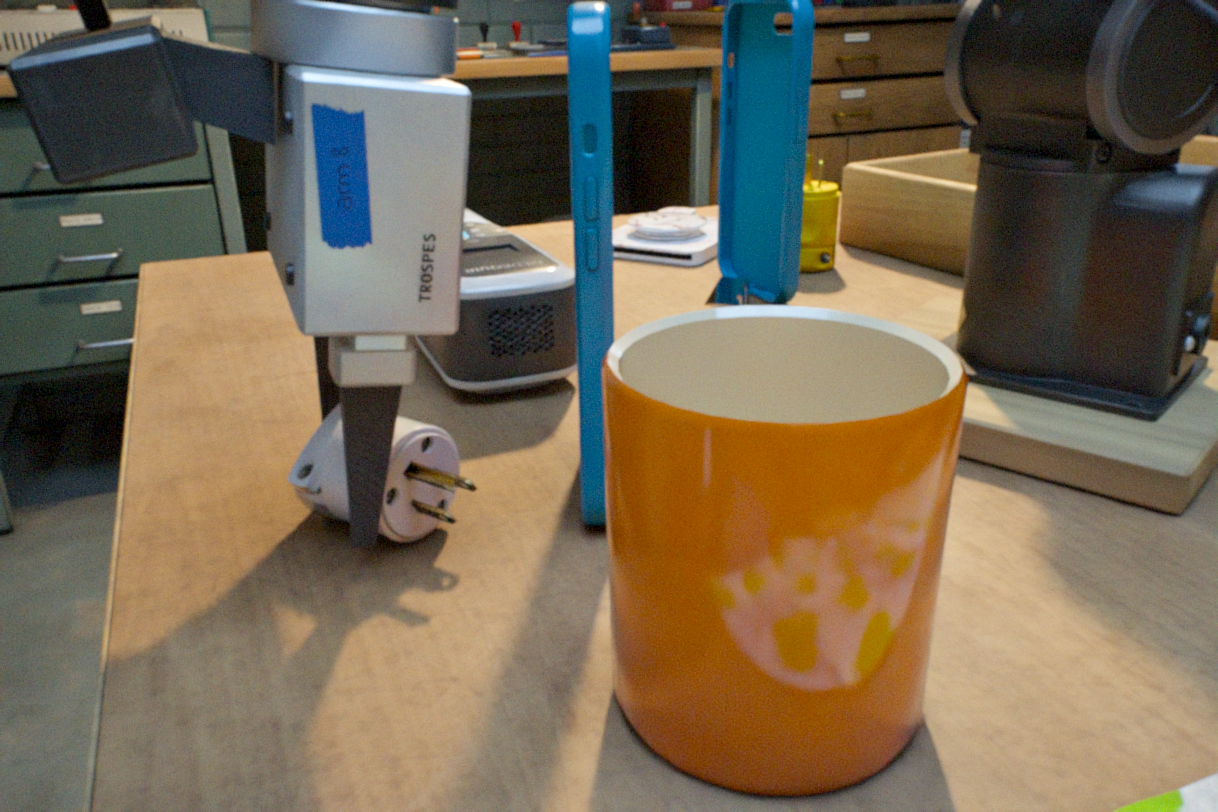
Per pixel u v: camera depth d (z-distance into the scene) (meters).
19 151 1.766
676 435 0.197
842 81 2.668
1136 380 0.380
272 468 0.387
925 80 2.443
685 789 0.227
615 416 0.214
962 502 0.350
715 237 0.692
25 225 1.808
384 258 0.262
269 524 0.346
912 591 0.211
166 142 0.221
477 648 0.277
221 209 1.920
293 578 0.313
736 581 0.202
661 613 0.217
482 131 2.656
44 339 1.883
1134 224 0.364
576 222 0.290
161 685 0.266
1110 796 0.224
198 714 0.255
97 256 1.839
